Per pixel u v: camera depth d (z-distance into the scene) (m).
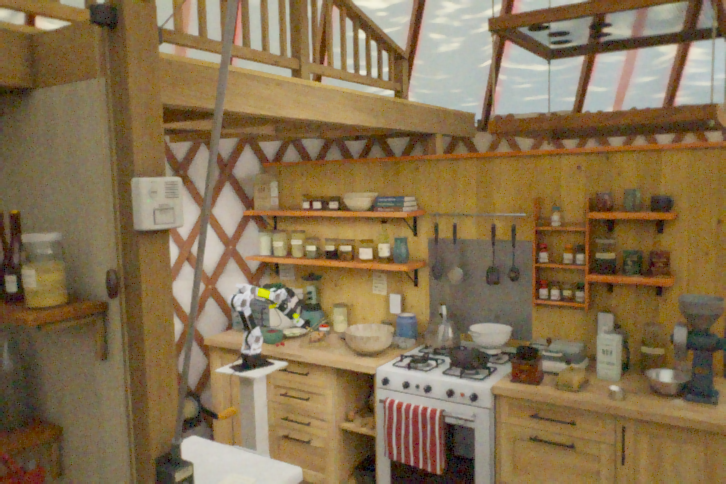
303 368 3.442
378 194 3.638
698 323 2.527
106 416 1.575
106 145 1.469
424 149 3.622
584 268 3.041
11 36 1.554
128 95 1.384
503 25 1.382
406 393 3.069
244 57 2.357
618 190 2.992
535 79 3.894
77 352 1.619
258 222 4.330
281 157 4.316
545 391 2.701
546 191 3.182
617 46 1.644
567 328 3.191
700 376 2.558
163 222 1.422
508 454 2.834
